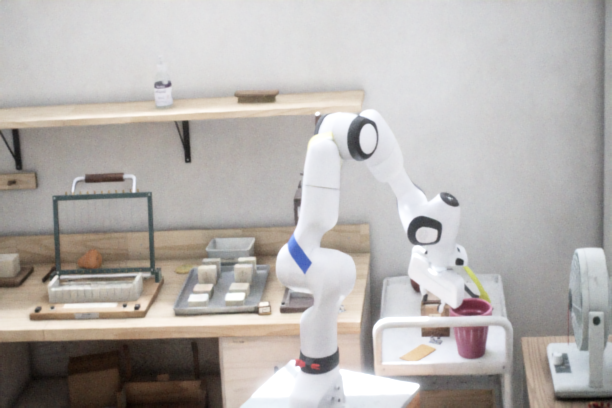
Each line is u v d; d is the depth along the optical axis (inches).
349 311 155.18
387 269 176.05
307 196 130.77
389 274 176.18
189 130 175.07
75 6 173.07
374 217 174.55
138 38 172.97
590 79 166.39
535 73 167.13
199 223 178.04
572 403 123.78
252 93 167.22
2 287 173.03
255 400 138.04
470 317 141.26
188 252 178.04
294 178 174.73
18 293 170.31
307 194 130.78
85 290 162.17
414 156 171.83
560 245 172.09
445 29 167.32
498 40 166.76
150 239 167.14
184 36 172.08
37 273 177.31
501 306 161.32
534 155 169.69
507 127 169.28
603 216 170.16
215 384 178.13
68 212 180.20
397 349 152.04
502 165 170.56
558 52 166.11
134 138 176.37
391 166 136.73
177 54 172.79
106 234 179.00
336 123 132.79
